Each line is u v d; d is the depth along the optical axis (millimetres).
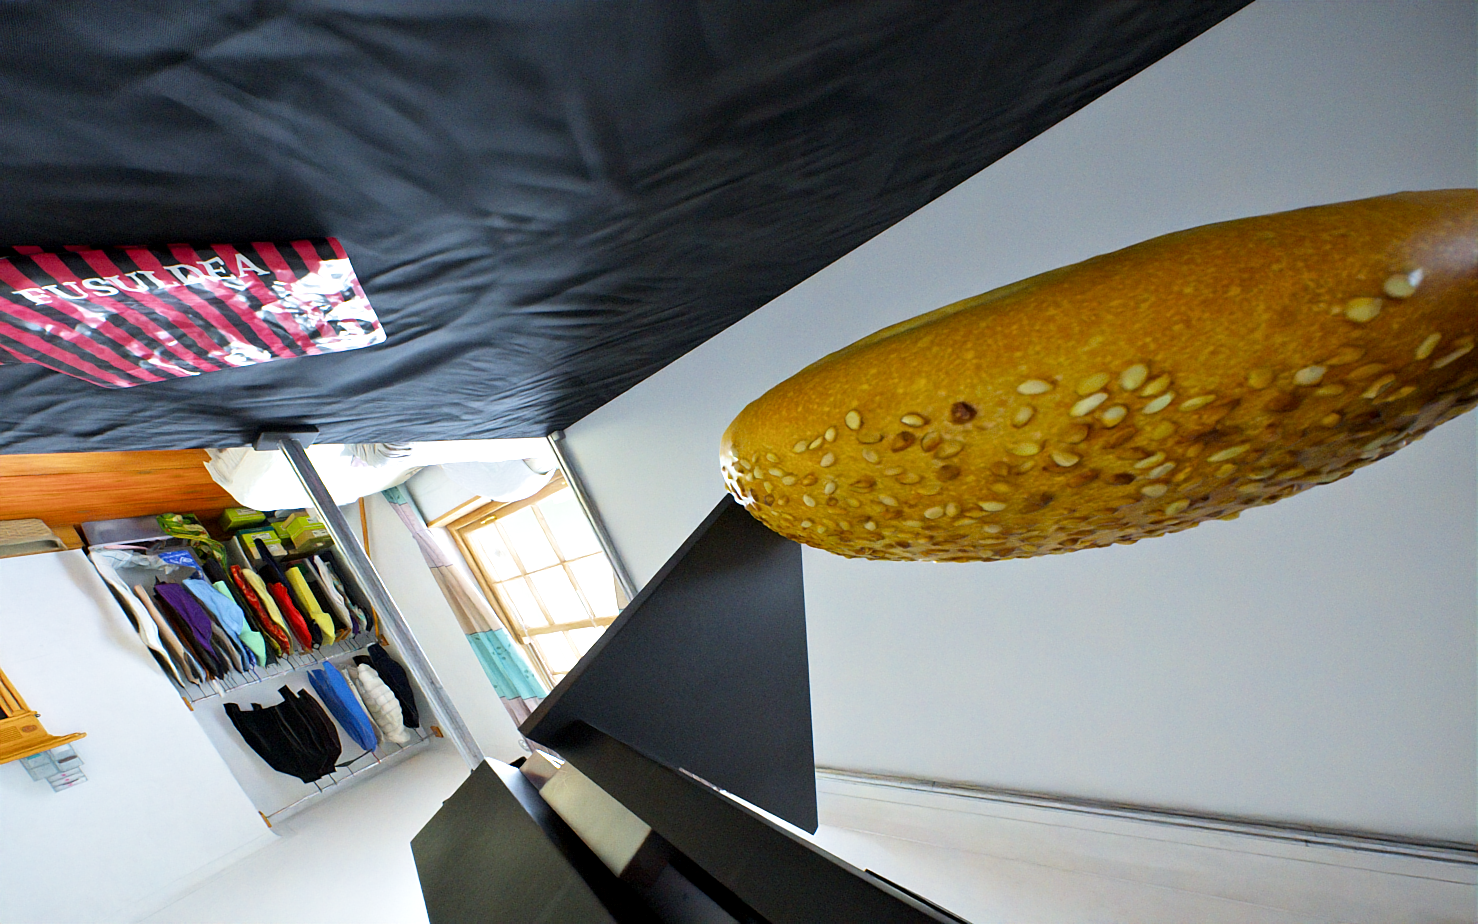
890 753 770
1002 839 1340
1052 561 542
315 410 542
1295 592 443
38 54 186
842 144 364
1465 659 402
